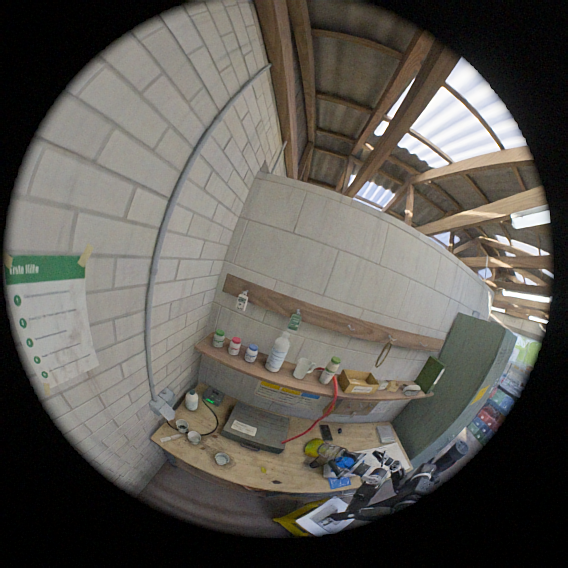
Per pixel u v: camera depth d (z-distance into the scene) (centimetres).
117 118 9.6
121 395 21.6
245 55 21.4
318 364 78.5
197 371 85.0
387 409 71.0
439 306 68.9
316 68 62.7
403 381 66.6
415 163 143.6
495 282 94.0
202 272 66.1
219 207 62.1
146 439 24.8
